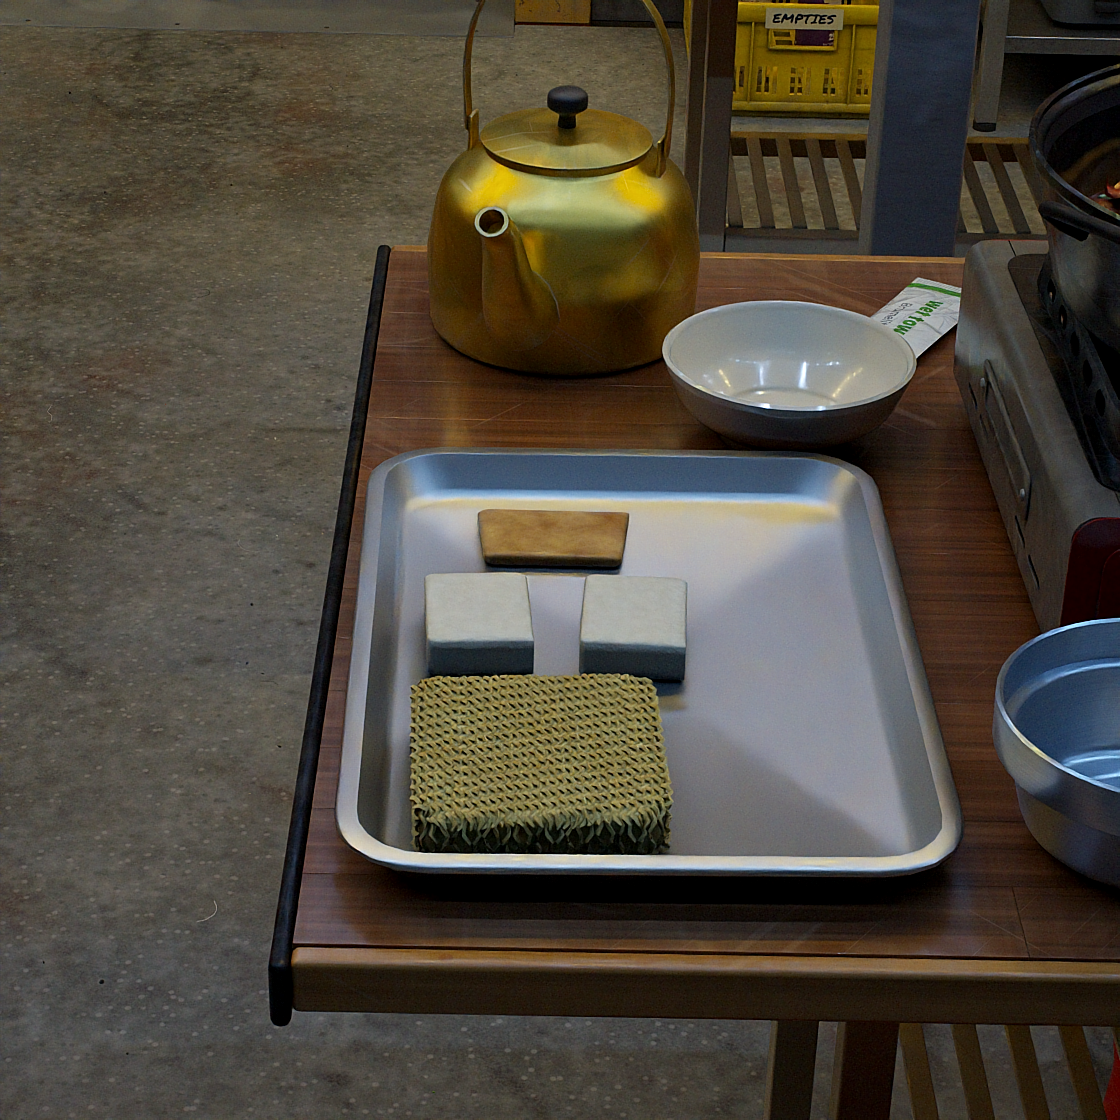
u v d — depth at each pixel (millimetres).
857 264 1484
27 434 2884
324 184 3539
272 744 2370
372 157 3629
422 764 994
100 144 3647
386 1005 942
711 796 1022
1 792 2295
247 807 2284
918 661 1076
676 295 1351
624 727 1022
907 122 1764
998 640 1134
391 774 1029
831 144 2617
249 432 2901
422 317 1408
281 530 2712
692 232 1359
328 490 2789
